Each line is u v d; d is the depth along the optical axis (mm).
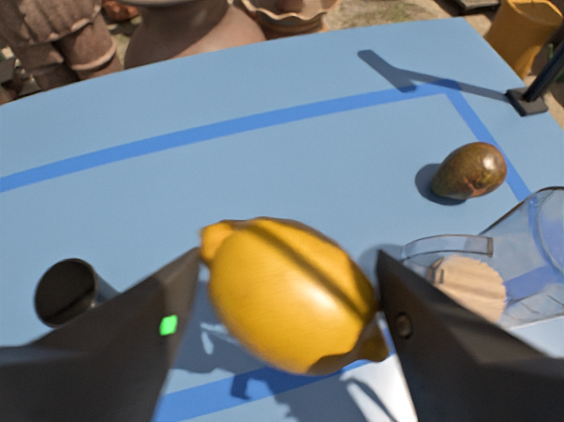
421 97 519
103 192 433
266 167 451
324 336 86
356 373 330
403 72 547
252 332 90
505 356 56
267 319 87
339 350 88
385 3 2115
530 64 1678
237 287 92
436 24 623
